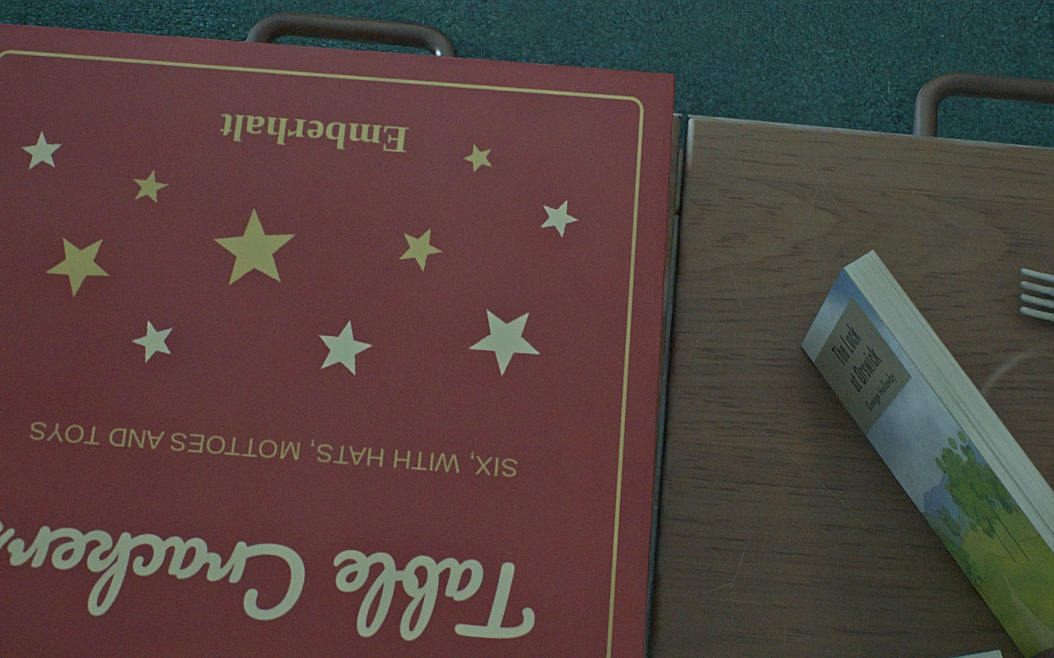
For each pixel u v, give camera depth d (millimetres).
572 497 715
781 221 821
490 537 709
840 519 774
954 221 822
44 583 700
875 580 765
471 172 762
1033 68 1675
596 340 737
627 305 743
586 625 697
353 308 741
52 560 703
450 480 716
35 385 727
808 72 1670
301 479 716
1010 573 714
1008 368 798
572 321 740
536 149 766
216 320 738
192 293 742
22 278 743
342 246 750
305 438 721
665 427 791
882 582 765
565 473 718
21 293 741
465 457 720
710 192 825
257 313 739
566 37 1679
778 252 815
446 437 722
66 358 731
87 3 1684
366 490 714
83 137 765
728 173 828
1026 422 790
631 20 1686
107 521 709
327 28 857
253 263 747
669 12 1689
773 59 1674
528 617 698
